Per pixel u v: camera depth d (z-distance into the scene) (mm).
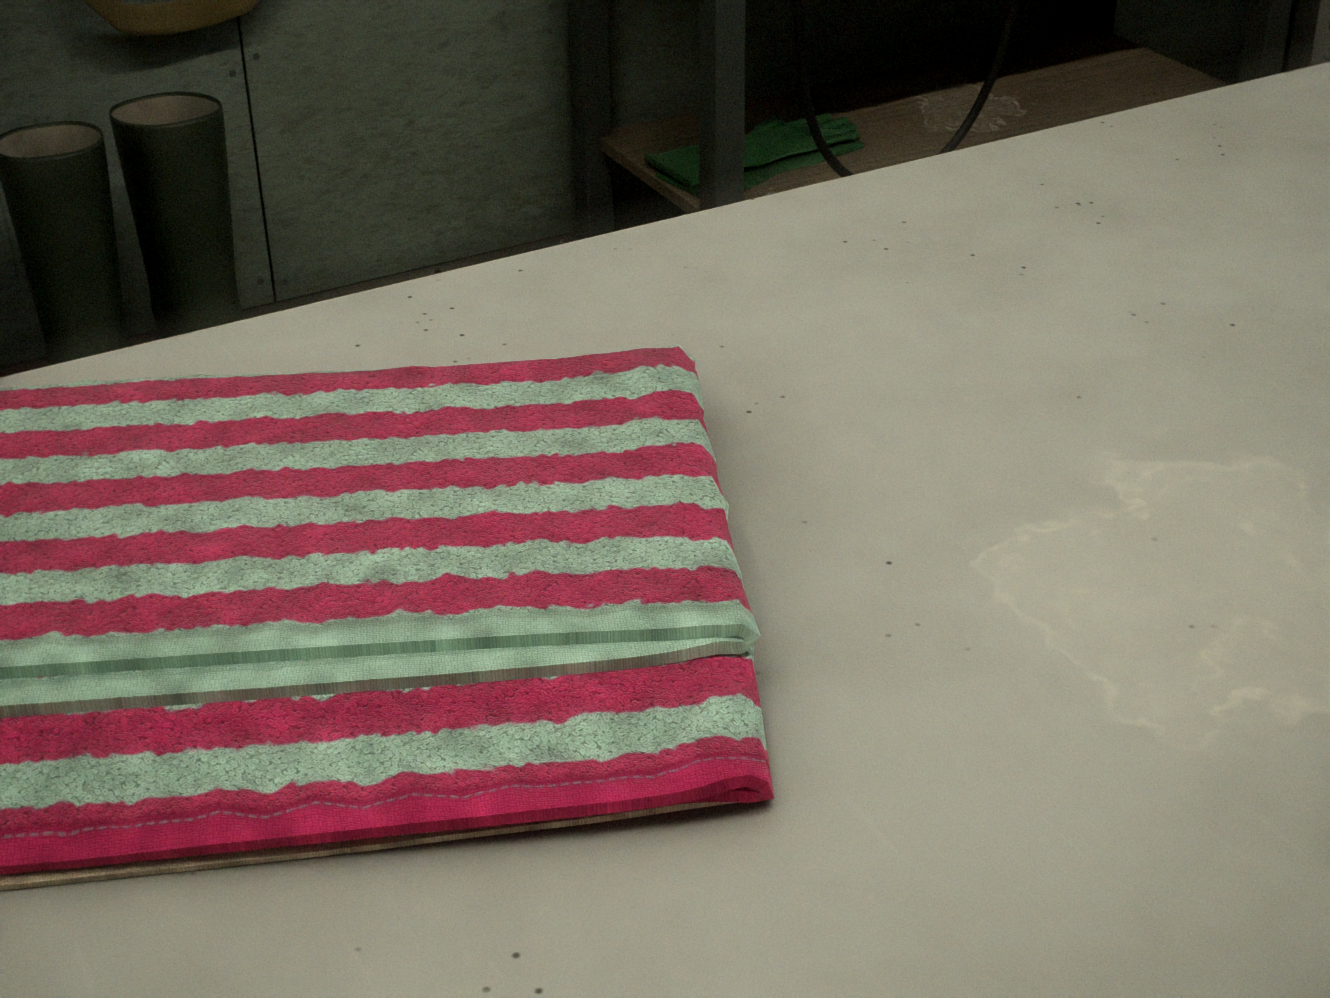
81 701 456
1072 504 557
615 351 592
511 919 419
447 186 2539
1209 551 536
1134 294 670
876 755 464
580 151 2562
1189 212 728
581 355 591
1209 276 681
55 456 543
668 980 403
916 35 2797
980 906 421
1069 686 486
